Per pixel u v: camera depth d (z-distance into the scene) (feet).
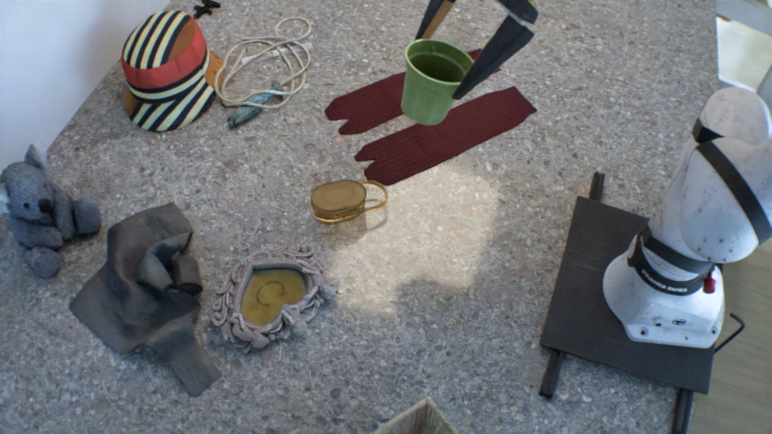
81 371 2.986
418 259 3.383
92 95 4.076
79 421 2.835
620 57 4.299
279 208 3.557
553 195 3.618
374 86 4.073
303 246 3.265
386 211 3.550
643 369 2.934
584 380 3.000
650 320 2.984
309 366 3.047
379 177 3.669
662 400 2.924
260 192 3.618
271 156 3.763
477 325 3.173
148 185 3.645
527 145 3.822
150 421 2.861
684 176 2.494
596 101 4.044
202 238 3.445
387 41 4.332
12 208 3.005
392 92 4.031
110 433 2.813
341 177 3.678
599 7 4.622
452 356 3.081
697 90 4.144
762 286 6.383
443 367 3.049
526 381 3.004
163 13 3.788
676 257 2.537
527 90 4.083
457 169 3.715
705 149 2.181
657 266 2.702
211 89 3.958
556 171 3.715
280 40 4.323
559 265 3.363
